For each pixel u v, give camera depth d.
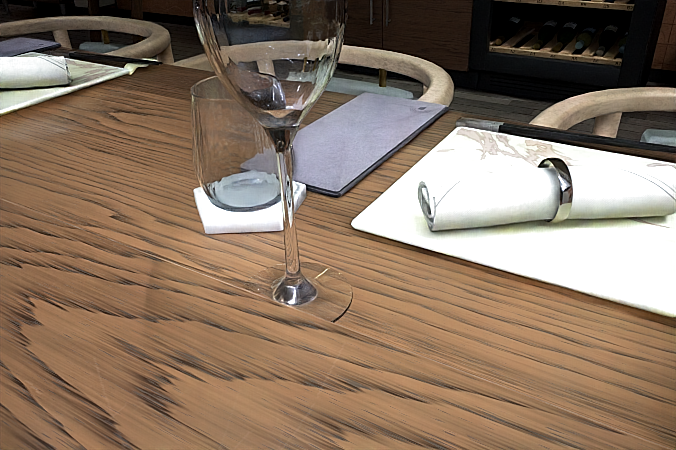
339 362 0.255
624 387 0.298
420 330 0.339
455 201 0.387
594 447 0.214
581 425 0.223
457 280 0.380
